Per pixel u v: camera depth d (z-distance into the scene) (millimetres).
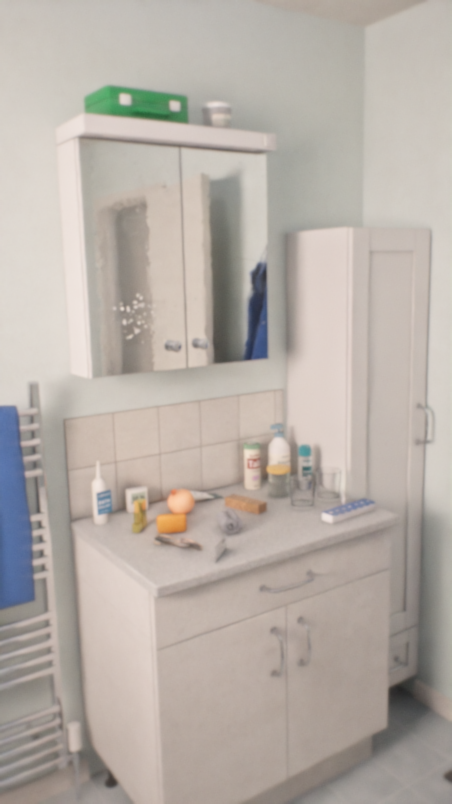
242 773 1874
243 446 2365
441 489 2375
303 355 2343
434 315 2310
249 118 2205
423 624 2520
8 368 1896
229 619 1774
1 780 1956
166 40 2014
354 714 2093
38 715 1981
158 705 1690
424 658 2536
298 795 2100
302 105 2310
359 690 2090
